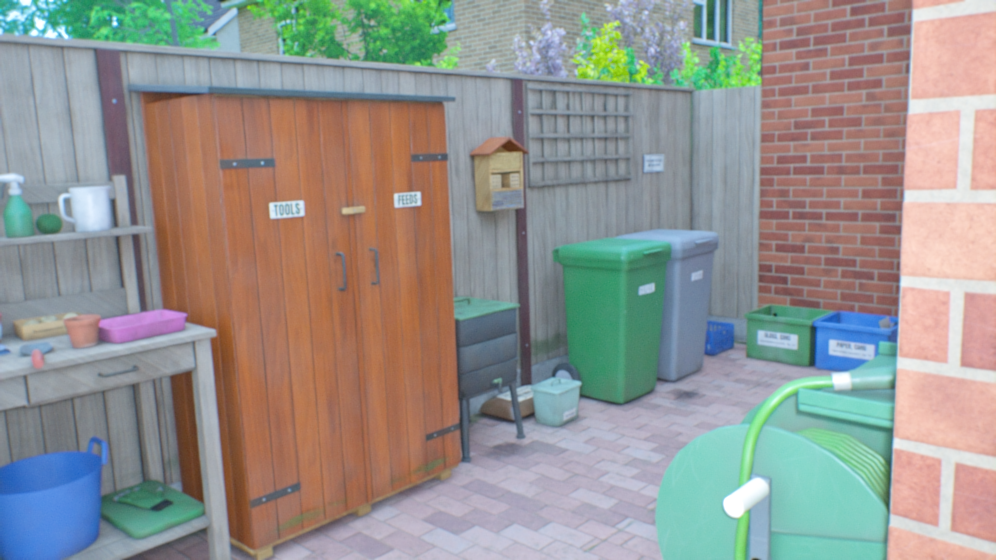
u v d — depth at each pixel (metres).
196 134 2.571
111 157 2.770
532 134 4.408
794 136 5.216
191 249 2.711
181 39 15.324
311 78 3.365
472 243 4.163
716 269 5.741
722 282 5.725
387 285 3.034
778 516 1.101
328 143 2.786
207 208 2.590
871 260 4.991
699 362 4.878
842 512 1.037
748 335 5.181
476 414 4.251
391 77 3.681
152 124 2.784
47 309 2.640
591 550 2.751
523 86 4.358
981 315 0.649
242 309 2.594
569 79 4.625
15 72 2.556
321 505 2.892
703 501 1.181
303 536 2.932
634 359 4.305
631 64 9.285
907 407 0.699
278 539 2.768
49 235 2.530
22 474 2.538
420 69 3.786
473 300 3.911
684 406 4.267
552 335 4.725
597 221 4.971
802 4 5.062
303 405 2.799
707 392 4.498
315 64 3.376
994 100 0.625
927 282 0.676
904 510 0.714
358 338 2.951
